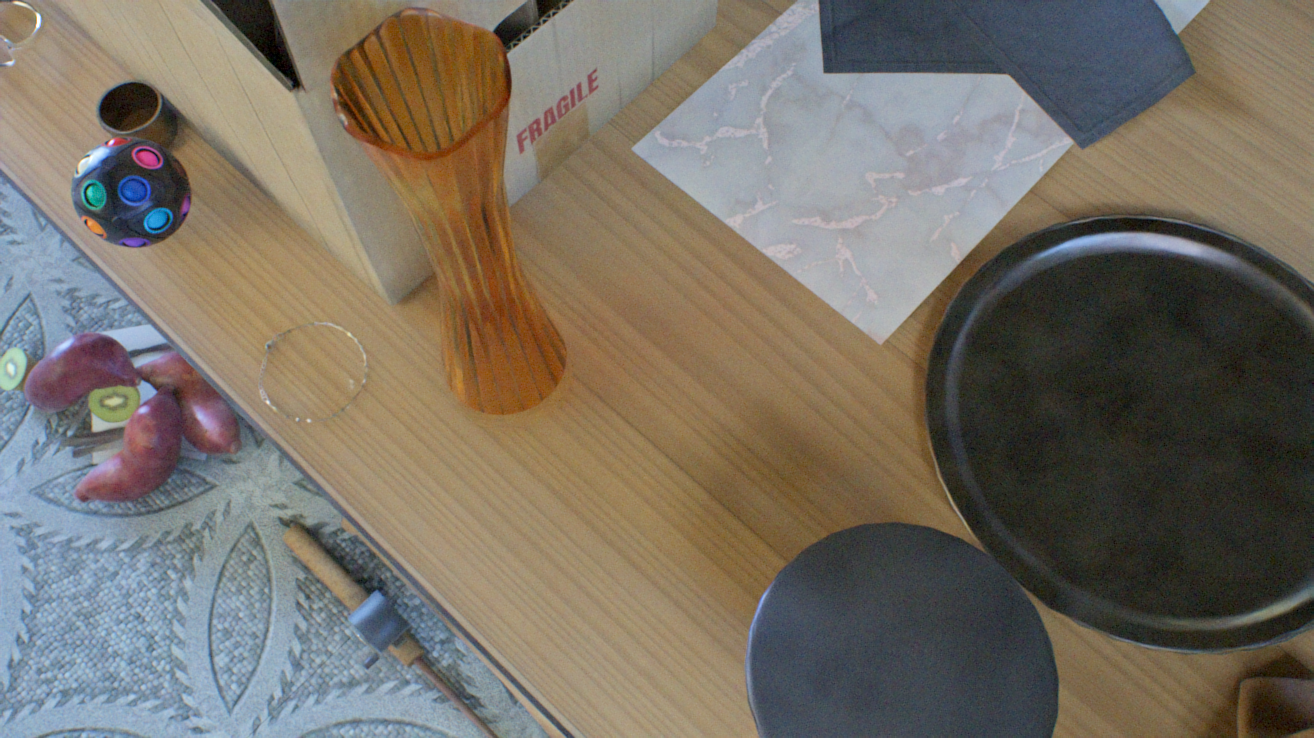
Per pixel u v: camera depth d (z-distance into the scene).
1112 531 0.715
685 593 0.706
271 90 0.593
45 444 1.535
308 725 1.394
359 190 0.664
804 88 0.847
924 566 0.610
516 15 0.711
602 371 0.764
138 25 0.697
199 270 0.795
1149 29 0.852
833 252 0.794
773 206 0.809
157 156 0.764
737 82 0.850
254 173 0.778
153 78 0.796
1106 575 0.705
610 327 0.776
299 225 0.800
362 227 0.690
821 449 0.741
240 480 1.514
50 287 1.625
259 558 1.473
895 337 0.771
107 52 0.862
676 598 0.705
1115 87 0.844
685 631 0.697
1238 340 0.764
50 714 1.401
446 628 1.437
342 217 0.683
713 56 0.861
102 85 0.856
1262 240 0.798
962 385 0.753
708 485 0.733
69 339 1.461
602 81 0.792
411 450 0.743
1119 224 0.788
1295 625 0.682
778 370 0.763
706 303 0.782
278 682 1.413
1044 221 0.805
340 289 0.789
